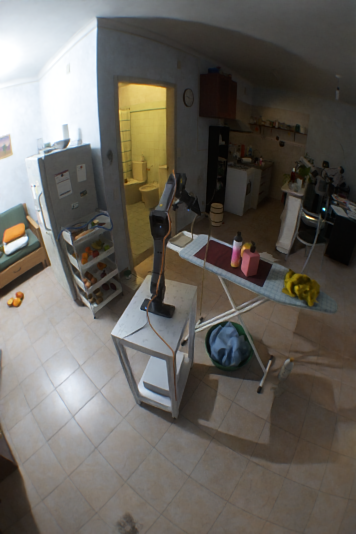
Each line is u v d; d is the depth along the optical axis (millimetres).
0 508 400
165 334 966
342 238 2754
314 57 1649
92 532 579
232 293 2382
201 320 2043
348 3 494
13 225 2501
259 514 730
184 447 1141
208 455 1094
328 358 1616
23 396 1222
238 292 2396
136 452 1089
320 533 483
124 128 4151
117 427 1216
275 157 4744
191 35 1751
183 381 1417
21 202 2650
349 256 2764
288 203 2850
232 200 4098
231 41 1834
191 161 3130
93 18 1092
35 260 2462
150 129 4046
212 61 2681
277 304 2230
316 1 657
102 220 1942
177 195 1084
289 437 1129
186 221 3529
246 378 1561
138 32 1531
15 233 2223
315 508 654
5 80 1595
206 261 1329
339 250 2853
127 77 1696
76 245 1625
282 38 1455
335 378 1438
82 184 1804
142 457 1066
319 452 979
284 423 1222
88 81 1519
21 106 2083
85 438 1105
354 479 703
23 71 1639
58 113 2060
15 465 729
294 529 580
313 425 1160
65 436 1077
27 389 1283
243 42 1808
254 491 865
